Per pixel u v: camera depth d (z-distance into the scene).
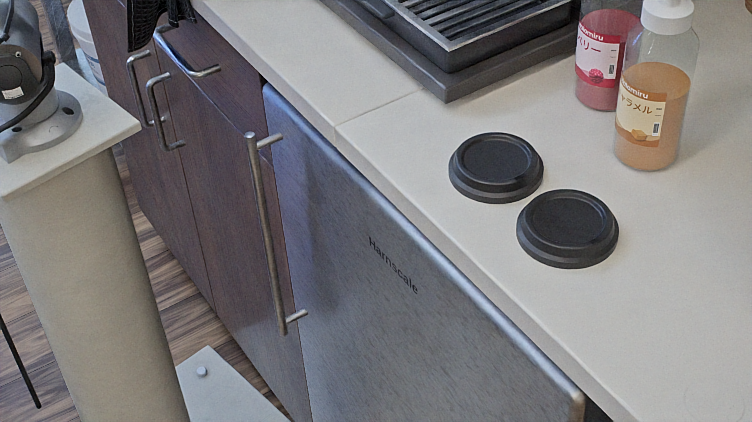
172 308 2.070
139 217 2.276
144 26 1.291
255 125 1.276
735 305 0.821
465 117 1.017
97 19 1.790
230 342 1.997
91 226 1.171
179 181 1.755
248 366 1.951
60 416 1.885
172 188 1.824
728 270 0.849
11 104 1.051
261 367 1.798
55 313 1.249
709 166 0.946
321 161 1.101
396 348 1.139
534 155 0.940
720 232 0.882
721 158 0.953
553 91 1.042
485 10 1.042
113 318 1.270
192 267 1.954
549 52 1.059
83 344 1.283
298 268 1.332
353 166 1.055
